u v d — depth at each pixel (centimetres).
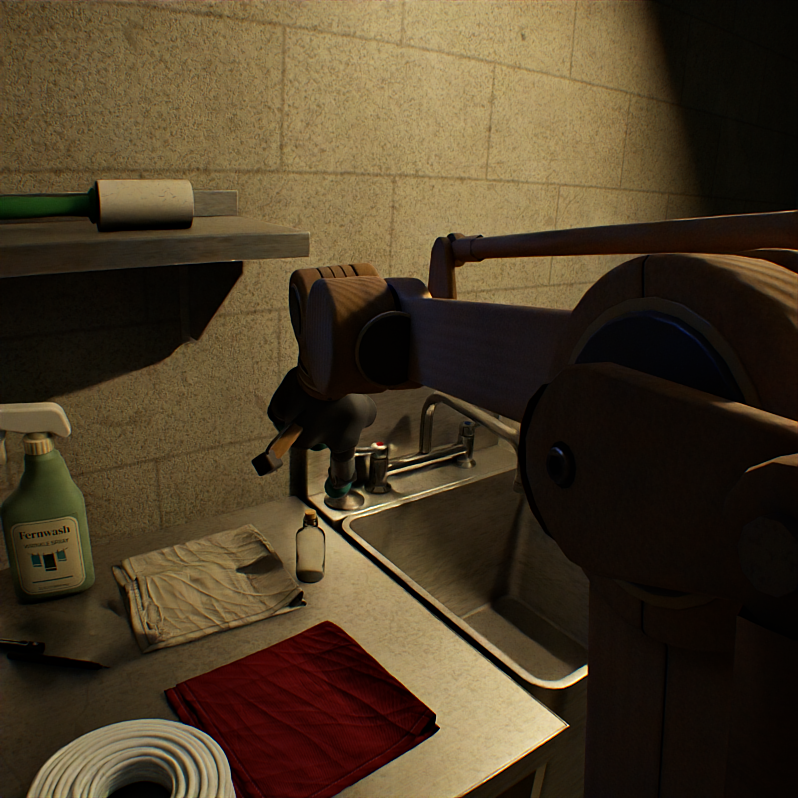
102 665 69.2
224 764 53.4
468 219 117.3
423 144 107.1
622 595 17.5
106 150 79.1
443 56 104.3
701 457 11.4
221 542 94.7
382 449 111.8
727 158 163.5
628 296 16.7
